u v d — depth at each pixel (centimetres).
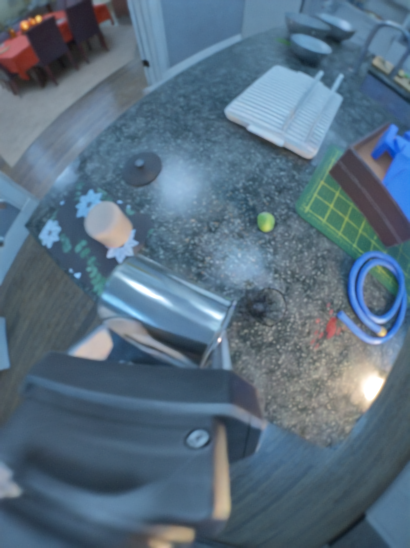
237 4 127.4
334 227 47.3
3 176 100.7
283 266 45.8
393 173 35.9
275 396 40.5
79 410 6.0
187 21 116.8
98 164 50.9
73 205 48.4
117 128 53.4
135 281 14.0
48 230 47.2
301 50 56.7
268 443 115.5
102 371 8.1
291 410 39.8
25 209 128.1
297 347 42.6
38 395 6.1
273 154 51.3
